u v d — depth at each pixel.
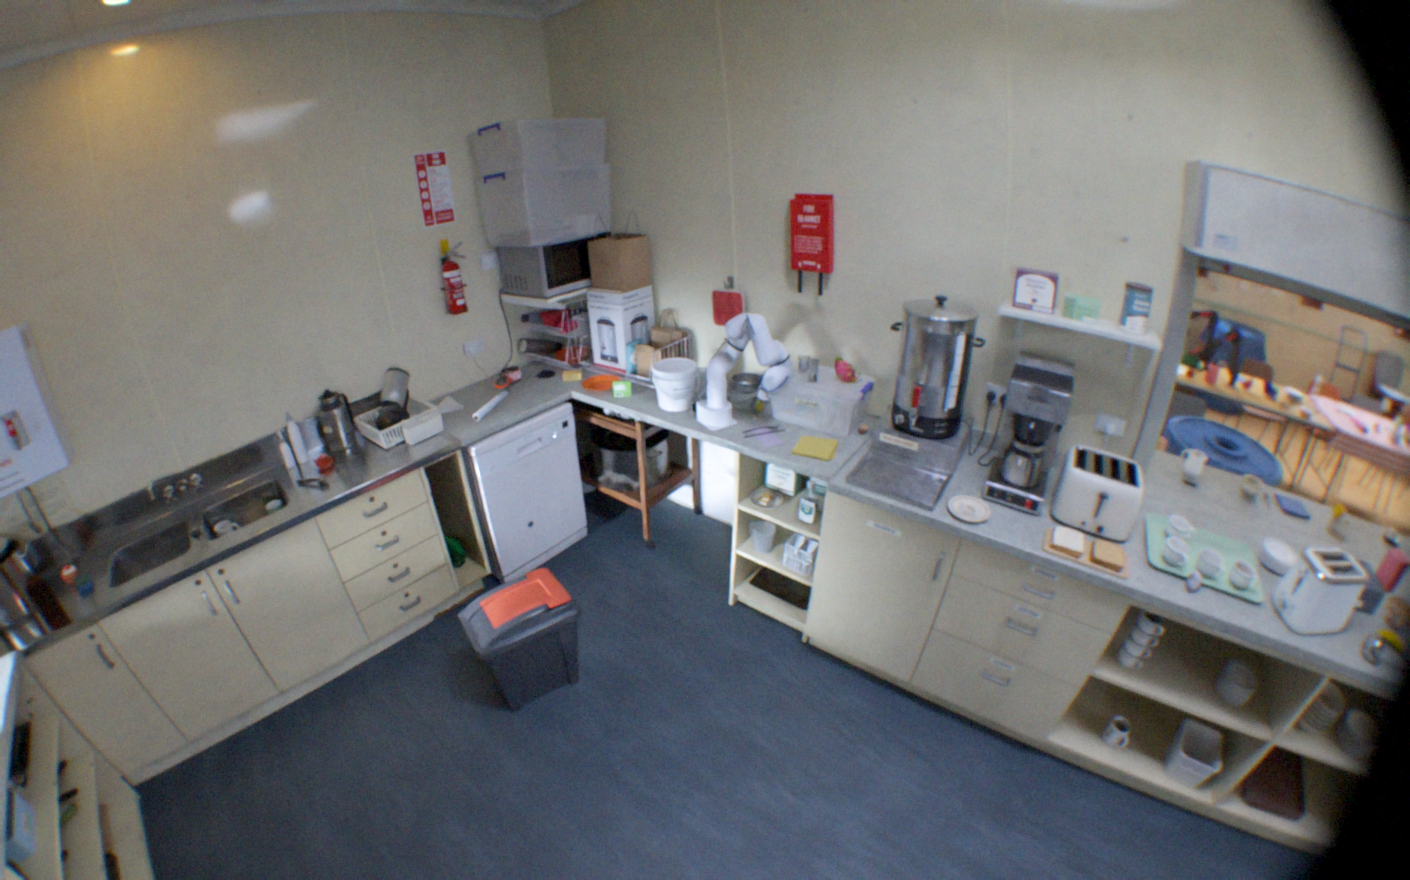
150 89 1.507
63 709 1.313
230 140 1.820
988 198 1.518
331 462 2.323
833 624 2.000
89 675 1.394
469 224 2.761
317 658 2.120
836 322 2.174
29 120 1.192
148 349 1.819
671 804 1.627
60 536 1.643
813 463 1.904
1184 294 1.065
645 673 2.196
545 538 2.890
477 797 1.704
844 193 1.923
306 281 2.252
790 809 1.533
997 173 1.457
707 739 1.858
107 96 1.391
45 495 1.581
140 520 1.912
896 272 1.893
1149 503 1.324
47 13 0.949
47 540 1.599
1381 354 1.773
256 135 1.891
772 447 2.045
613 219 2.890
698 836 1.500
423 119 2.402
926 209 1.707
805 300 2.246
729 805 1.591
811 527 2.044
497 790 1.730
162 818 1.463
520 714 2.052
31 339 1.428
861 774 1.594
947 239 1.691
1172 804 0.999
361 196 2.316
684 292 2.731
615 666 2.250
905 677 1.800
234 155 1.854
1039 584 1.303
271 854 1.420
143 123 1.538
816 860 1.342
